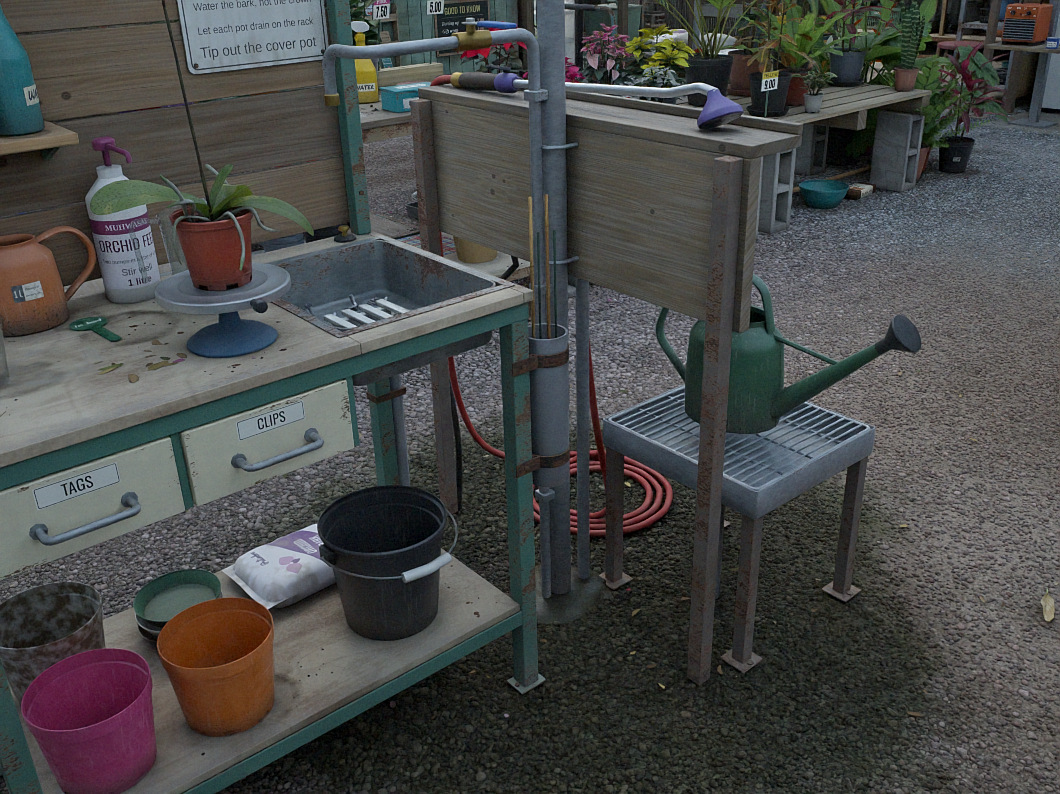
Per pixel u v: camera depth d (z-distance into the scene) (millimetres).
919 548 2325
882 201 5074
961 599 2150
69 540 1239
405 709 1896
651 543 2369
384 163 6204
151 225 1678
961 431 2836
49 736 1382
